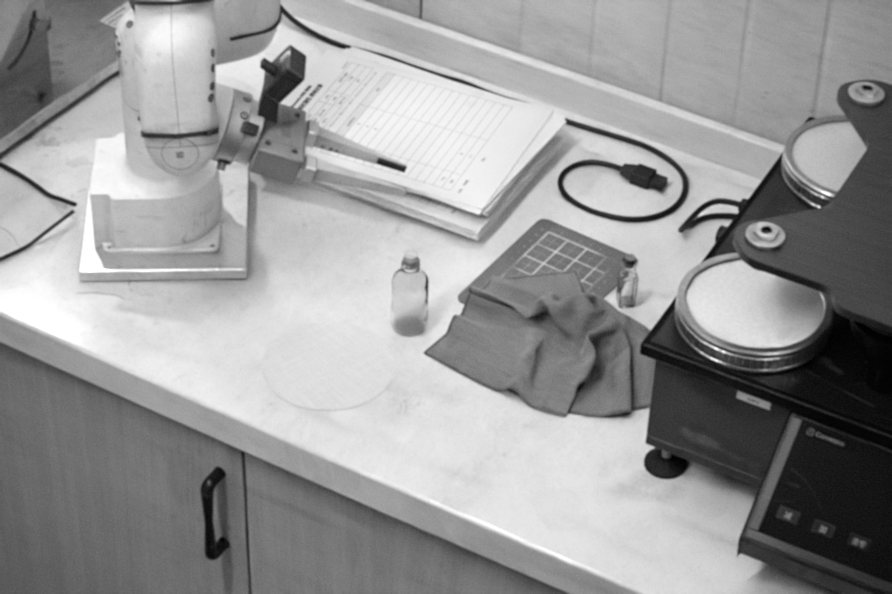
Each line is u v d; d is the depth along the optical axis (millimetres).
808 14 2485
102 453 2501
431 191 2516
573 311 2384
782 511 2081
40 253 2485
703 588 2131
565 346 2391
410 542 2305
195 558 2525
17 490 2638
